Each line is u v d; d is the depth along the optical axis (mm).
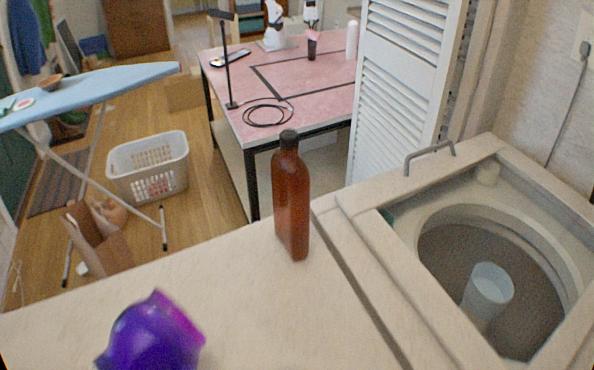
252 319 468
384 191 667
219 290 506
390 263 524
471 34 839
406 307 482
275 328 458
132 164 2178
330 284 515
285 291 505
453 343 415
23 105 1161
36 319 444
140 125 2888
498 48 816
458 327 433
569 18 690
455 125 975
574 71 715
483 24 798
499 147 804
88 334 437
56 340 423
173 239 1822
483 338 417
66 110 1167
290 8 5190
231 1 4866
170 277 523
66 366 395
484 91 892
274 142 1336
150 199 2057
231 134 2270
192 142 2645
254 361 421
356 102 1341
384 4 1020
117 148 2082
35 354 399
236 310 479
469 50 860
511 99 920
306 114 1442
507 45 831
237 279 523
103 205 1997
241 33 5121
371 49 1151
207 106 2356
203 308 481
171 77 3628
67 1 3952
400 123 1085
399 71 1011
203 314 473
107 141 2677
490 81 872
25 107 1155
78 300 480
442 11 785
